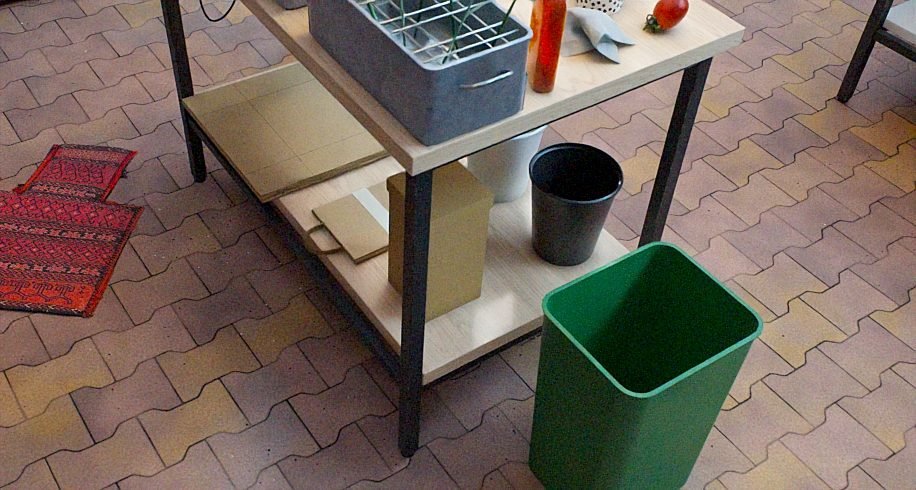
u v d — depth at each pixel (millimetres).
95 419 2266
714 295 1956
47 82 3164
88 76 3199
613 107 3227
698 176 2993
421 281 1837
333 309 2536
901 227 2869
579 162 2282
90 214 2728
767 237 2812
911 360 2513
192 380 2354
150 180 2858
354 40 1652
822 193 2961
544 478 2167
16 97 3100
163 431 2249
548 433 2061
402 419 2140
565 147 2261
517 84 1612
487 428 2295
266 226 2745
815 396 2414
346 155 2504
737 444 2301
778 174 3017
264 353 2422
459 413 2321
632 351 2220
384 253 2292
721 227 2833
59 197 2770
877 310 2630
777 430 2336
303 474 2185
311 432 2264
